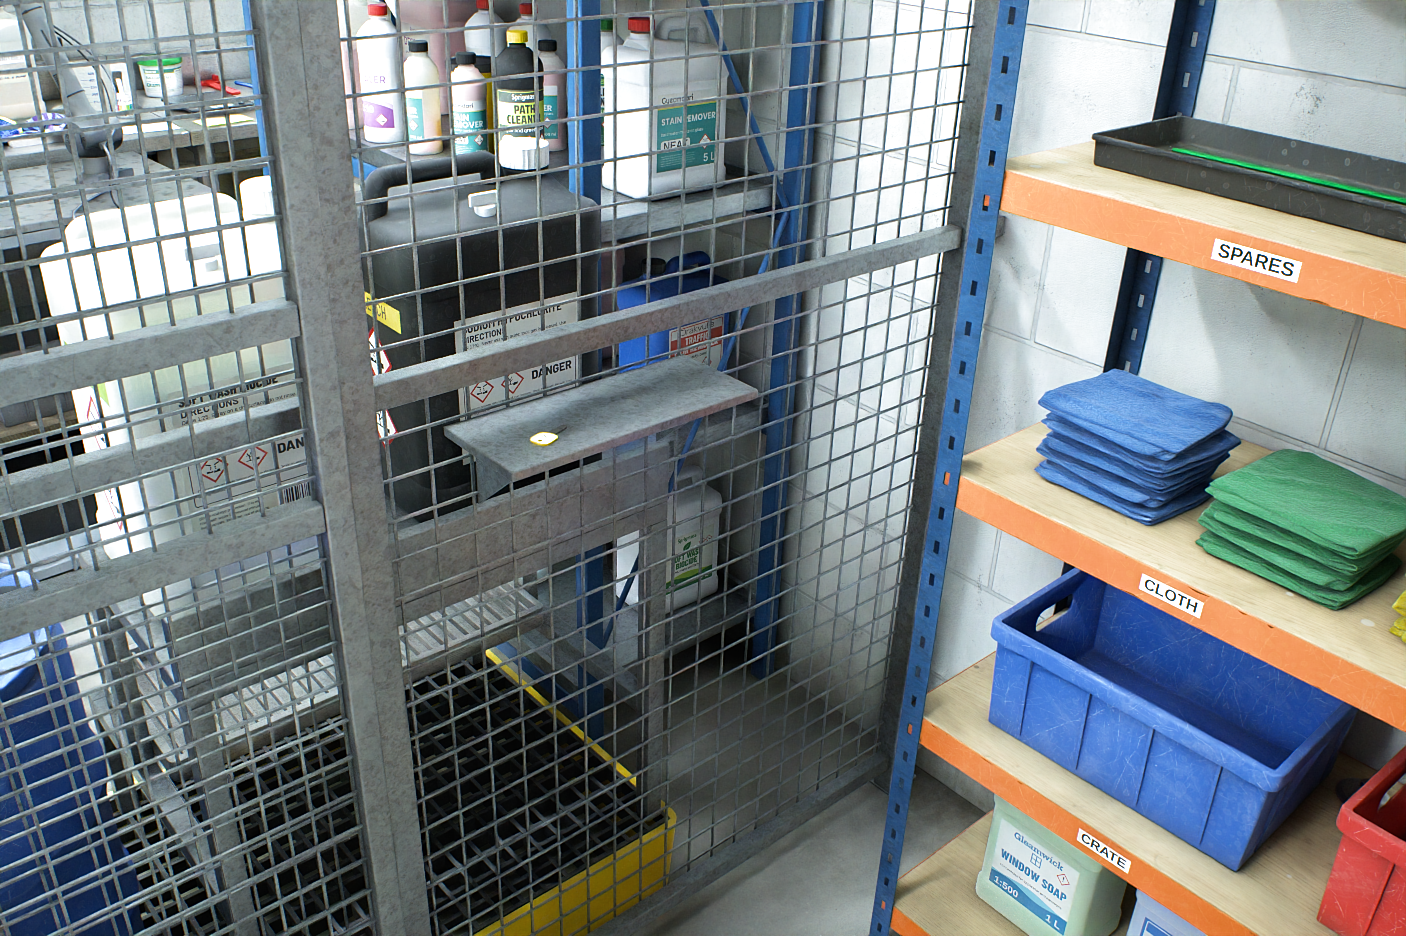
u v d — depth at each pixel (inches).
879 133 76.73
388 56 89.40
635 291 86.11
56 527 104.22
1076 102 65.64
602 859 74.58
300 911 70.32
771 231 60.25
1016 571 78.50
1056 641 67.96
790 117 79.22
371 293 46.87
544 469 48.92
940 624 85.20
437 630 78.52
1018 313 72.60
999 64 50.52
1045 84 66.76
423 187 62.39
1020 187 51.61
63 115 116.57
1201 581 51.14
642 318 55.20
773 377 87.91
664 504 66.96
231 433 43.96
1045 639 66.90
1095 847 59.02
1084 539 54.35
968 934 71.00
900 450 83.34
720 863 77.50
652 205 79.20
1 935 46.50
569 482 61.60
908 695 66.17
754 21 54.36
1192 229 46.25
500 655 101.96
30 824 51.06
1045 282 70.51
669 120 78.36
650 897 74.83
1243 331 62.15
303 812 77.97
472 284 58.53
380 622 51.40
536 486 60.74
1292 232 45.06
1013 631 61.79
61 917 53.79
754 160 86.05
